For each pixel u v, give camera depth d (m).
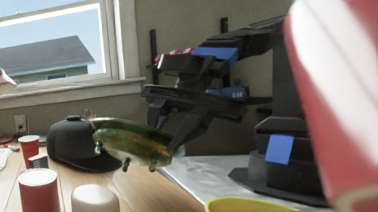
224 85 1.046
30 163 0.549
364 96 0.062
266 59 1.015
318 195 0.442
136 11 1.082
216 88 1.063
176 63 0.294
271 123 0.507
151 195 0.426
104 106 1.160
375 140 0.057
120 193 0.453
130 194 0.440
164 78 1.096
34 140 0.644
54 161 0.714
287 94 0.482
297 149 0.473
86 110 1.121
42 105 1.214
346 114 0.065
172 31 1.066
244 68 1.034
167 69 0.305
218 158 0.714
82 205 0.301
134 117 1.141
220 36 0.357
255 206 0.194
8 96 1.205
